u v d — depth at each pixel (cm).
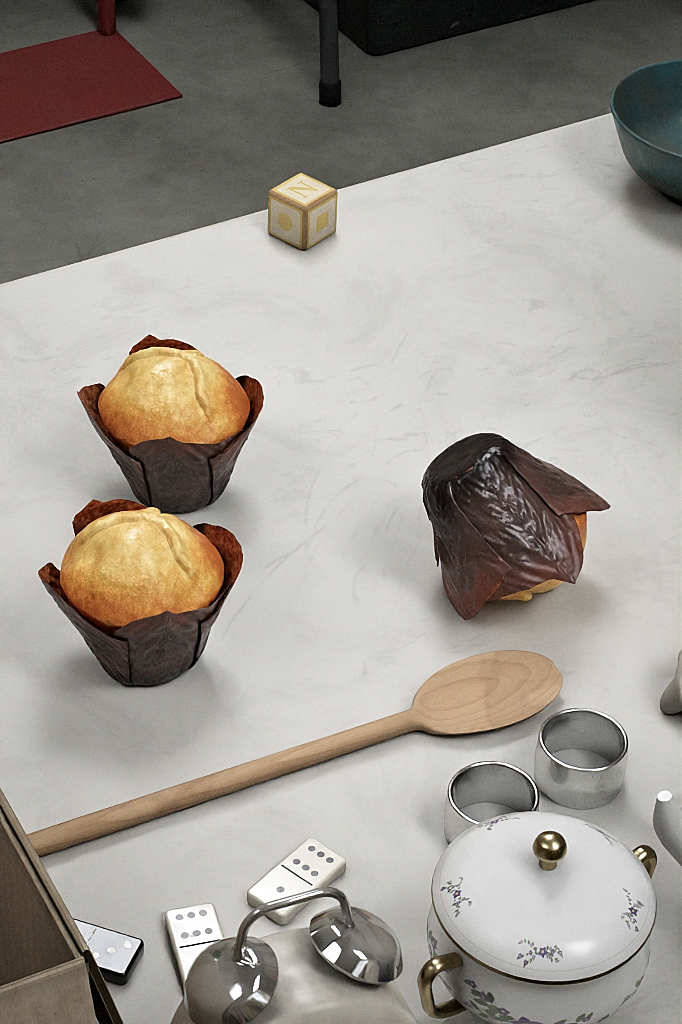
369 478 137.6
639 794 118.8
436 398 143.8
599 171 164.9
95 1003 91.2
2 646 125.5
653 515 135.9
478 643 127.0
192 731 121.1
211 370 131.0
